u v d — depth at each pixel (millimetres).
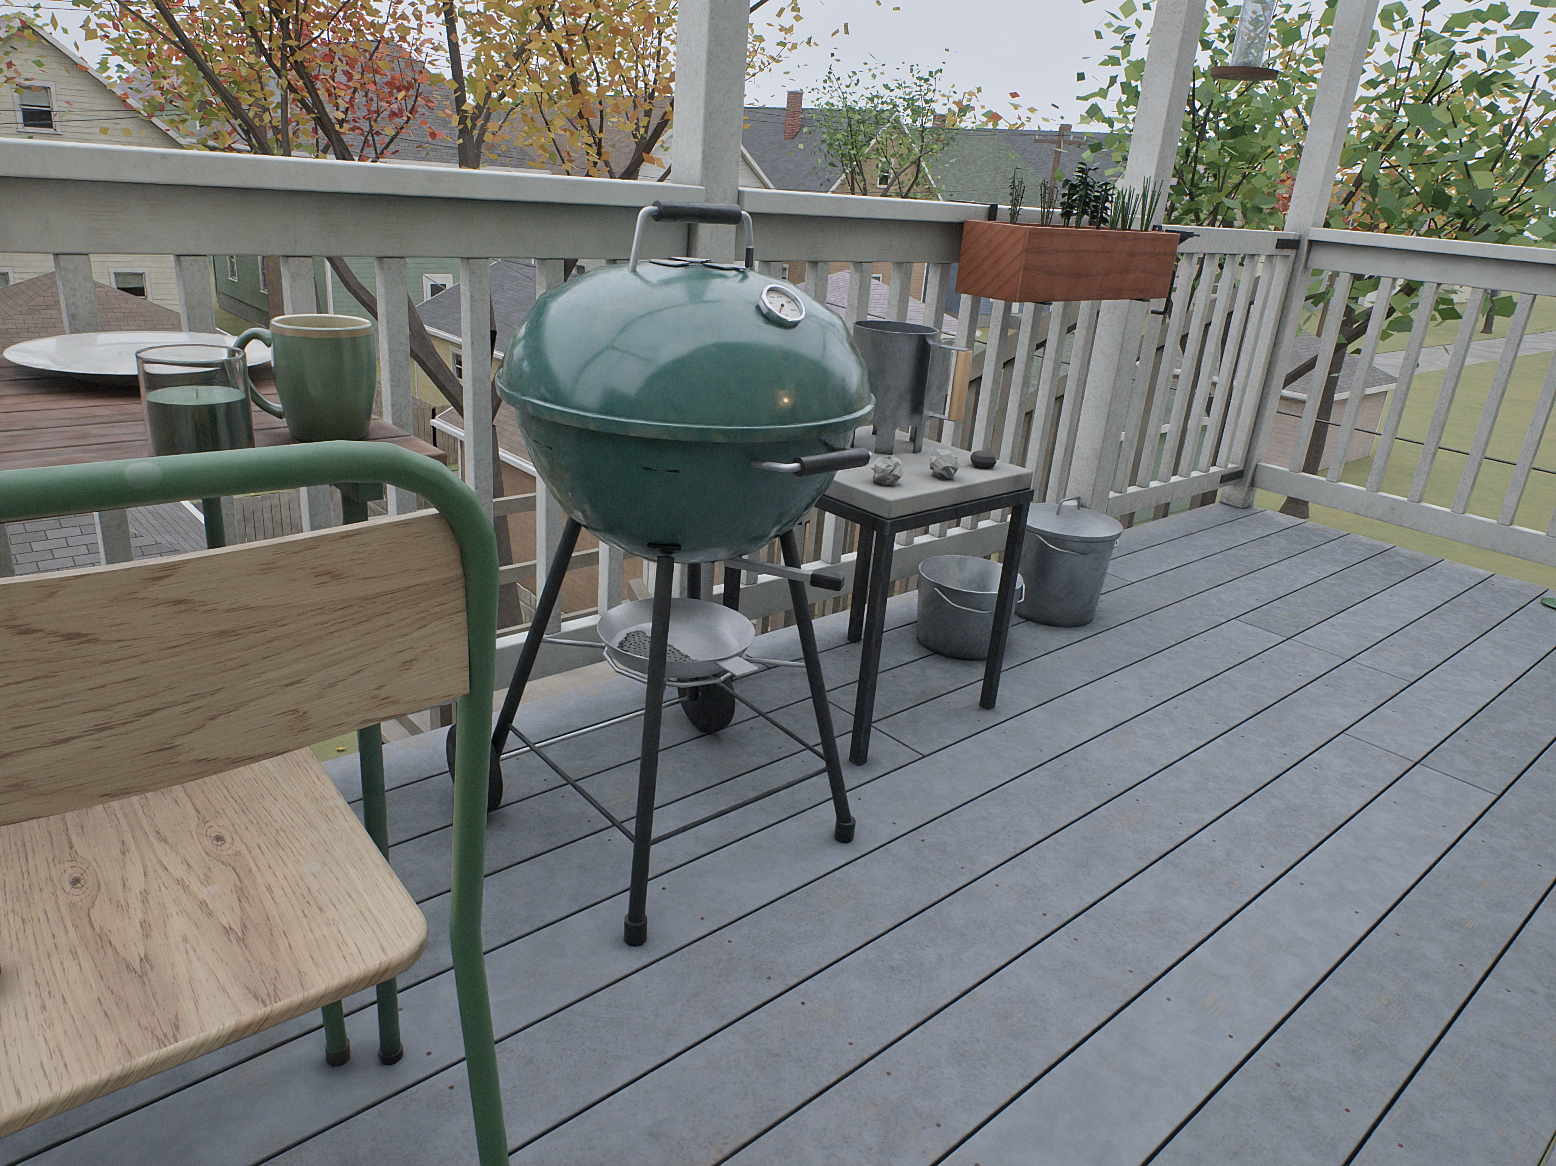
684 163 1831
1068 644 2500
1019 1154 1165
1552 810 1953
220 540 1378
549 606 1574
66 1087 619
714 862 1610
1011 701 2195
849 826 1673
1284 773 2021
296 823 871
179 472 492
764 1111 1192
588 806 1722
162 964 715
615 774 1817
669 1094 1203
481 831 716
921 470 1921
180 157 1283
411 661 617
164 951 726
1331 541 3462
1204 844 1759
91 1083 624
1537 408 3071
